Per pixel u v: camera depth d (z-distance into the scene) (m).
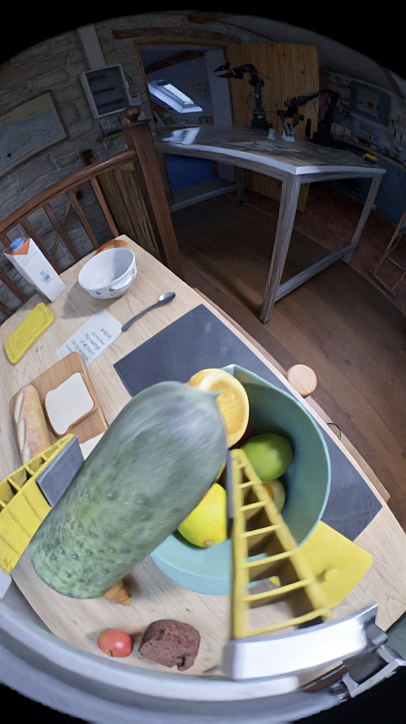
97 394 0.389
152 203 0.868
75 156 1.002
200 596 0.231
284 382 0.354
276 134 0.755
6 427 0.388
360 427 0.951
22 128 0.514
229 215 1.785
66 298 0.509
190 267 1.524
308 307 1.273
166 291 0.463
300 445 0.231
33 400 0.348
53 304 0.510
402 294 1.233
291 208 0.582
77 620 0.205
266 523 0.055
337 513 0.255
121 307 0.463
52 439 0.346
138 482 0.067
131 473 0.068
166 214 0.963
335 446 0.299
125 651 0.144
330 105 0.388
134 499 0.067
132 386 0.385
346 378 1.066
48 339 0.462
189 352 0.397
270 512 0.054
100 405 0.374
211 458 0.072
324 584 0.175
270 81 0.579
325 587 0.172
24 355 0.457
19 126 0.482
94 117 0.763
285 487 0.252
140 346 0.415
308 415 0.193
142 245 1.071
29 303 0.536
